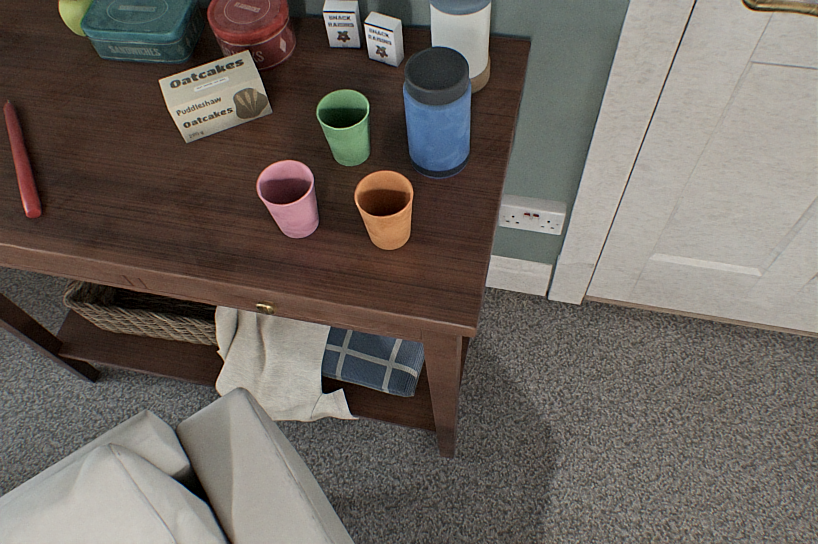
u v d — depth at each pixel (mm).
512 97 1005
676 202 1373
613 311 1772
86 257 907
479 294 840
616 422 1623
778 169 1241
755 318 1703
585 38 1066
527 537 1505
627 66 1070
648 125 1214
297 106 1024
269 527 966
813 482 1525
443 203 914
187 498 907
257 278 873
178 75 968
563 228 1541
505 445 1612
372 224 823
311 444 1644
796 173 1240
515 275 1746
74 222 939
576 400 1657
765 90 1092
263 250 894
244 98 975
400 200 870
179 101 941
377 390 1495
